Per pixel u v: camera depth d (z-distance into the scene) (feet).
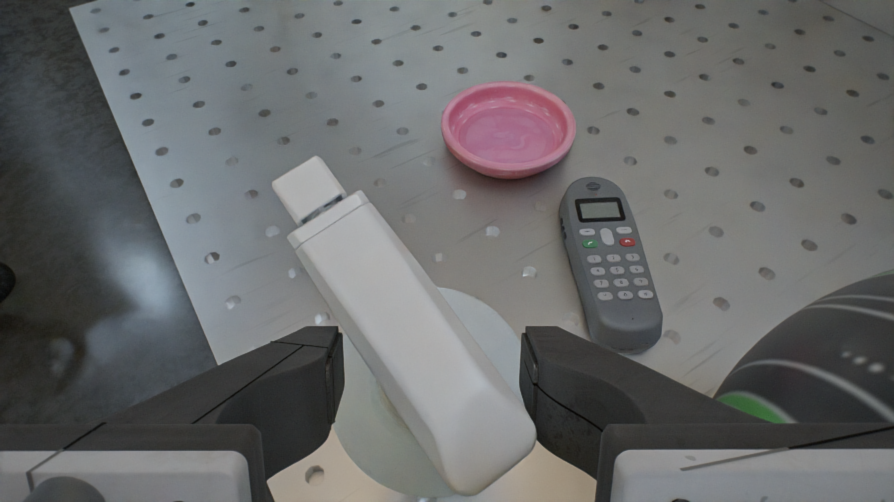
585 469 0.383
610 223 1.436
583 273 1.353
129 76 1.990
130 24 2.200
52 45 6.477
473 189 1.629
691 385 1.251
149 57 2.060
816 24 2.127
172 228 1.555
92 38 2.143
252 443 0.235
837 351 0.602
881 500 0.219
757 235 1.509
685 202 1.585
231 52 2.072
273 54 2.060
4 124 5.625
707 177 1.644
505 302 1.392
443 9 2.233
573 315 1.376
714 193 1.605
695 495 0.217
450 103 1.715
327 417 0.412
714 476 0.214
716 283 1.417
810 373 0.610
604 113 1.828
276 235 1.534
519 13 2.206
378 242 0.417
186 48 2.092
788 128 1.778
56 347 4.079
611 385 0.352
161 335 4.126
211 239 1.529
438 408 0.376
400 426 0.565
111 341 4.102
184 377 3.920
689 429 0.241
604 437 0.242
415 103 1.874
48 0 7.101
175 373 3.939
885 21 2.068
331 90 1.924
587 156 1.706
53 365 3.991
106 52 2.084
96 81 6.041
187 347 4.063
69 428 0.239
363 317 0.398
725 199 1.590
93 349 4.064
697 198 1.594
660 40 2.078
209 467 0.214
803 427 0.243
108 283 4.418
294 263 1.475
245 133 1.794
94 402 3.817
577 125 1.794
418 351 0.388
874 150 1.703
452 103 1.716
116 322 4.200
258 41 2.114
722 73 1.949
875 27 2.104
